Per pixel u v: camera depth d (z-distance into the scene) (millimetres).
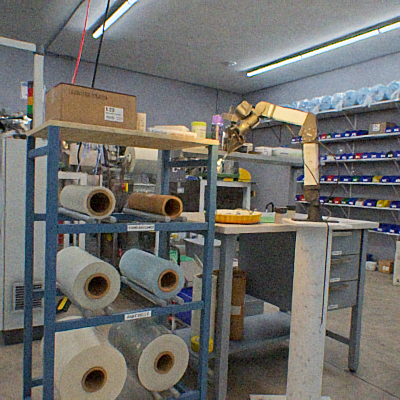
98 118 1484
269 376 2210
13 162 2387
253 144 7998
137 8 4433
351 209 6035
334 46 5140
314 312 1671
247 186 4448
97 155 4045
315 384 1698
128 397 1928
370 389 2117
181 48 5671
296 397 1714
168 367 1657
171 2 4248
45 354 1311
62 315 3043
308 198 1688
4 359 2267
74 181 3795
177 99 7454
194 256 3433
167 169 1988
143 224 1474
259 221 1822
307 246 1665
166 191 1995
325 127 6458
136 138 1524
